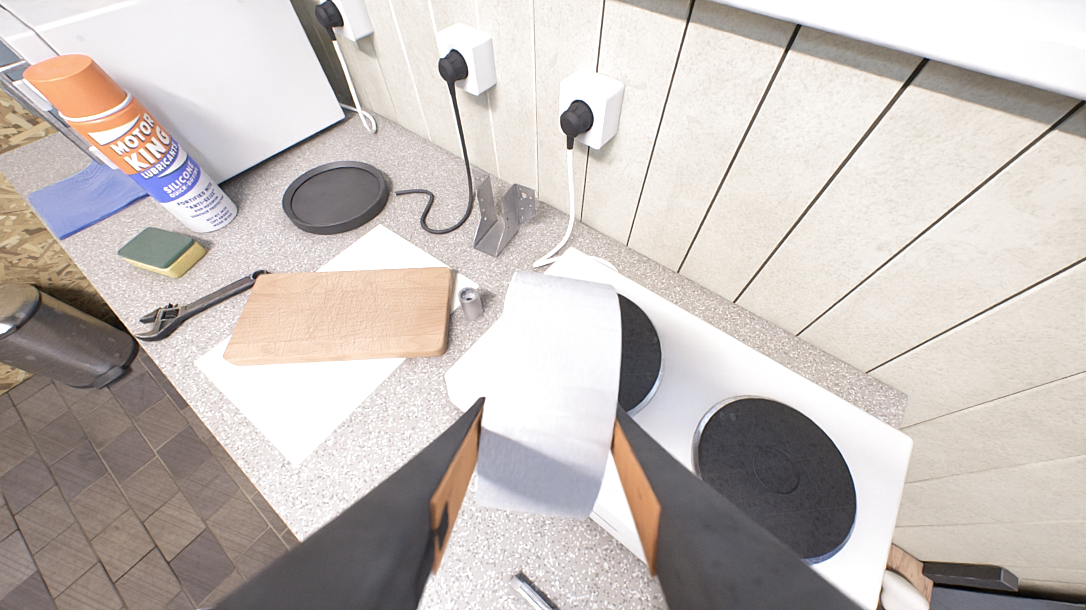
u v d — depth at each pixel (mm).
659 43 390
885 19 262
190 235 633
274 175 719
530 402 137
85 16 476
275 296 540
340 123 815
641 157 499
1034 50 232
